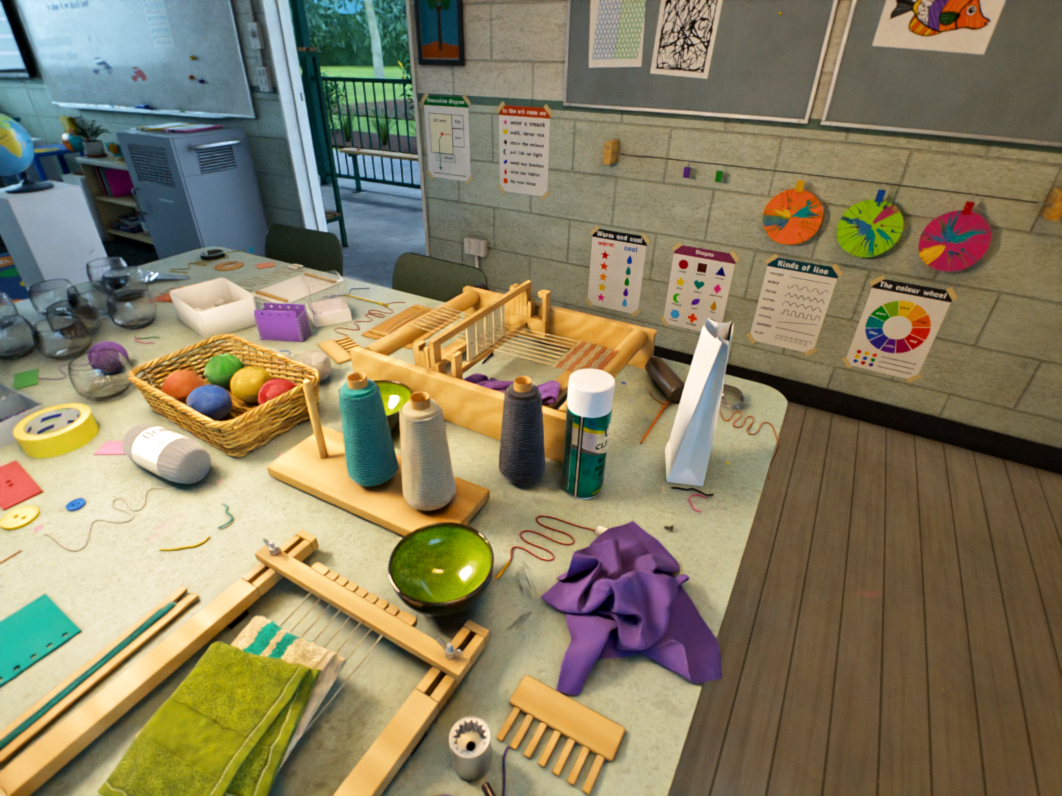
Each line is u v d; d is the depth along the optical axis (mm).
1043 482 1873
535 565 689
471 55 2272
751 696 1231
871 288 1948
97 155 3682
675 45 1881
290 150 3031
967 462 1963
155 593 641
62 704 520
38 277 2371
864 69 1659
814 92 1748
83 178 3806
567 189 2346
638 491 808
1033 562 1567
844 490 1828
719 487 818
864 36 1622
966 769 1098
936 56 1561
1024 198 1621
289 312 1158
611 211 2296
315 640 595
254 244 3285
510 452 775
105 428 917
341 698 542
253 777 438
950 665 1295
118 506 761
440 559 665
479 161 2491
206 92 3138
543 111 2235
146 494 783
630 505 783
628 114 2079
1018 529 1680
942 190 1667
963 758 1116
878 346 2026
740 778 1087
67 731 478
